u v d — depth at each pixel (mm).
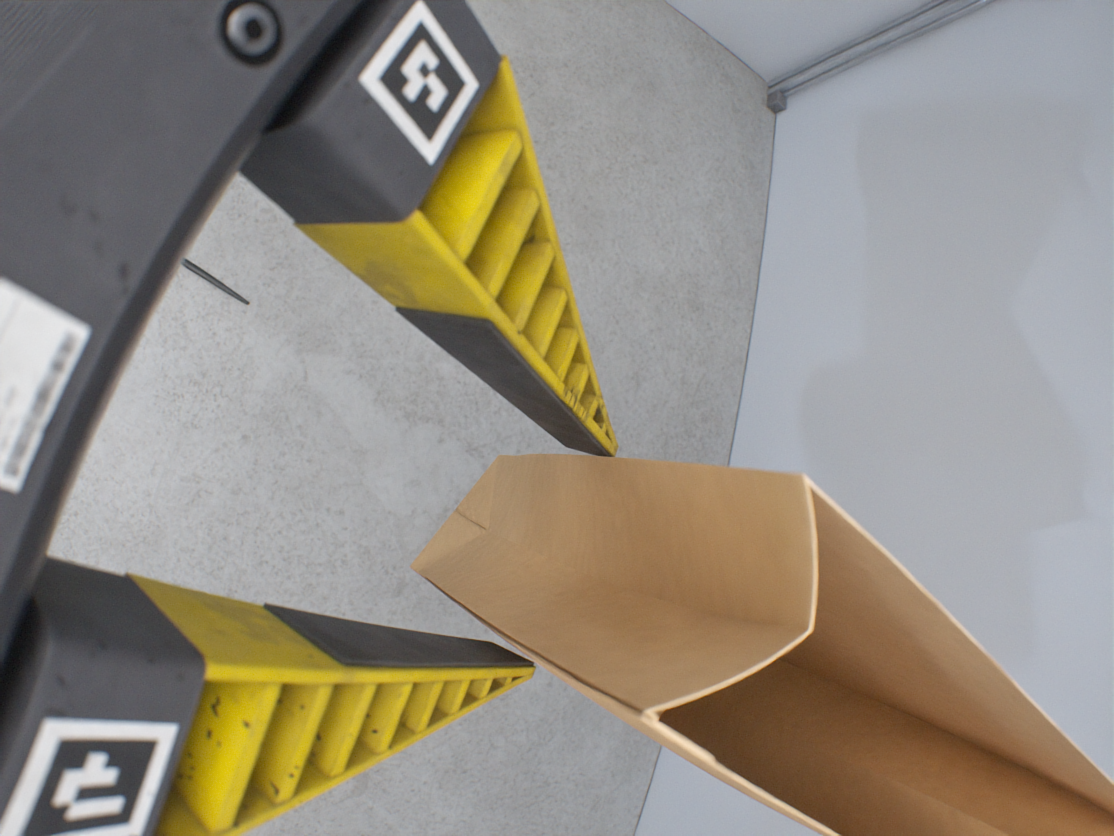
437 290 106
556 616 149
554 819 692
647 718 74
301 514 562
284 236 561
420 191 85
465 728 638
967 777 151
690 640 105
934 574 539
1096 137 470
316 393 574
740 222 892
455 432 647
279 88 59
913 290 654
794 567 89
